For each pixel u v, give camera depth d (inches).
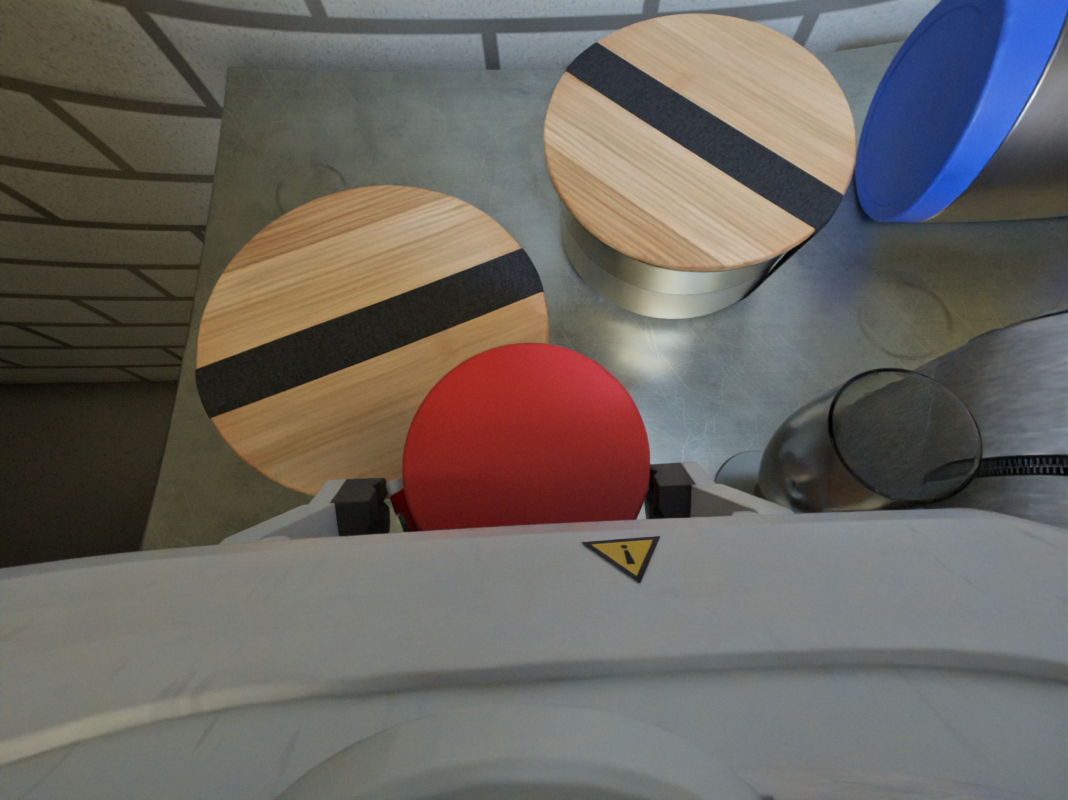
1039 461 8.66
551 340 15.63
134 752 2.81
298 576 3.78
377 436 10.98
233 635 3.28
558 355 6.00
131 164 23.42
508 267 12.13
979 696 2.96
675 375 15.27
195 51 18.86
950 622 3.27
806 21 18.26
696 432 14.76
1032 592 3.55
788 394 15.08
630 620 3.28
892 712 2.83
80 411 44.88
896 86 15.57
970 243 16.46
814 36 18.73
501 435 5.76
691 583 3.59
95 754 2.84
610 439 5.69
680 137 13.18
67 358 41.07
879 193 15.81
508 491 5.59
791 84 13.65
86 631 3.44
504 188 17.25
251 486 14.40
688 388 15.15
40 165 23.95
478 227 12.49
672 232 12.41
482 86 18.49
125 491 42.89
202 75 19.58
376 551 4.02
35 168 24.13
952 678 3.04
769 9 17.80
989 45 12.77
